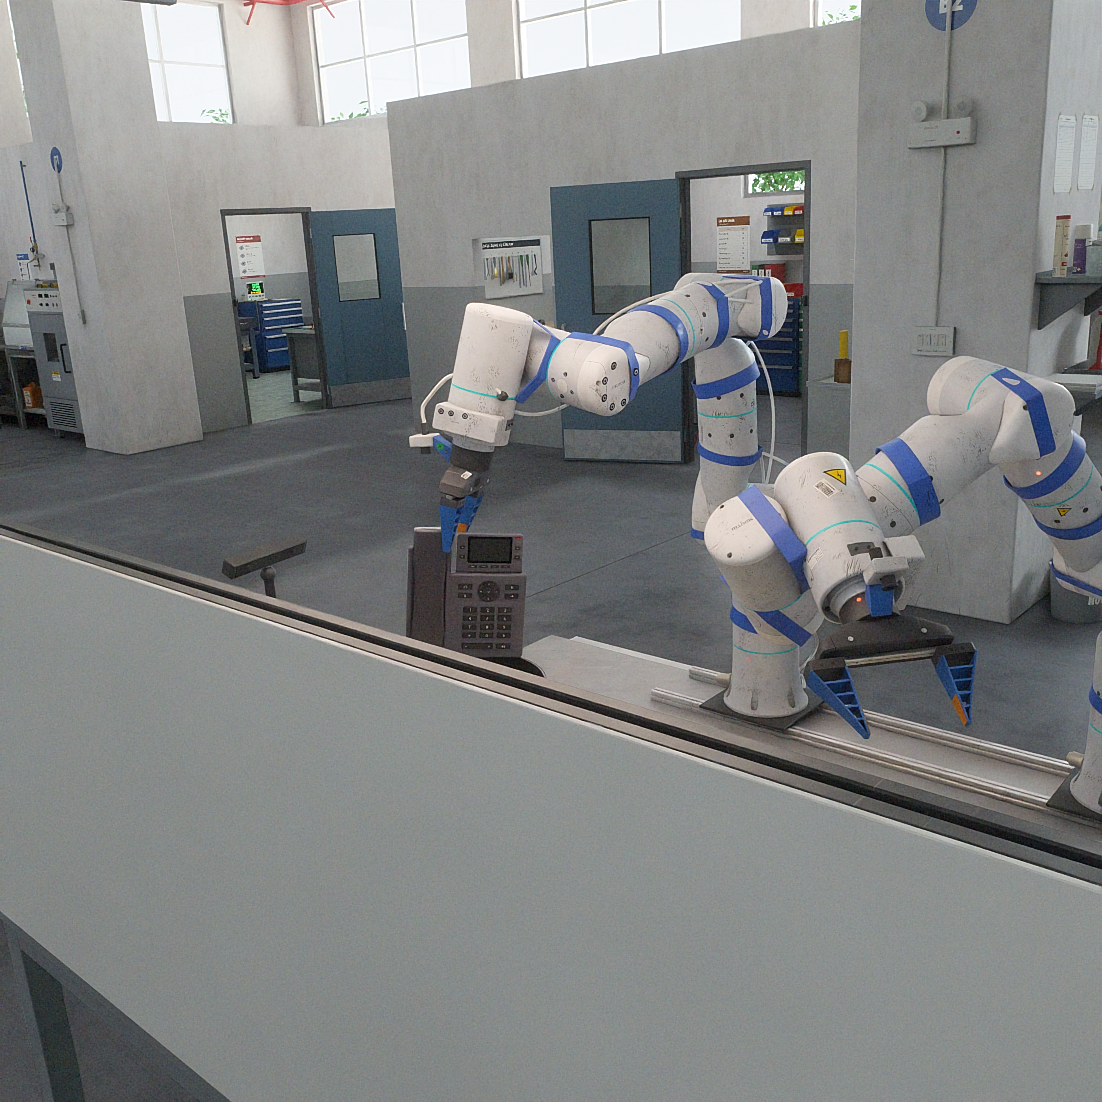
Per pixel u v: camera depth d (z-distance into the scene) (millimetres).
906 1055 604
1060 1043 541
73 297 10032
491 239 10780
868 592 1163
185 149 10468
